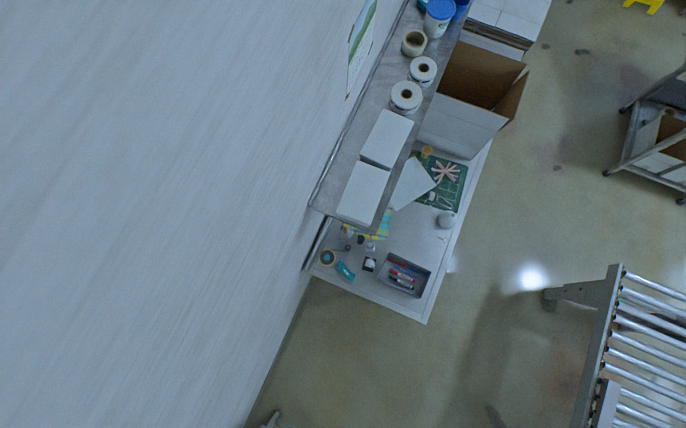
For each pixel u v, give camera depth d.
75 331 0.383
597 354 1.935
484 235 2.830
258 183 0.740
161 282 0.519
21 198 0.265
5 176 0.247
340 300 2.699
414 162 2.124
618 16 3.368
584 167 2.979
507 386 2.551
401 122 1.383
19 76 0.230
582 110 3.114
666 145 2.413
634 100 2.958
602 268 2.767
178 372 0.742
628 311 1.972
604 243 2.816
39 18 0.228
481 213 2.875
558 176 2.958
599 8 3.390
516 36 2.480
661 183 2.945
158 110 0.367
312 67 0.767
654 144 2.546
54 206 0.295
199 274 0.639
